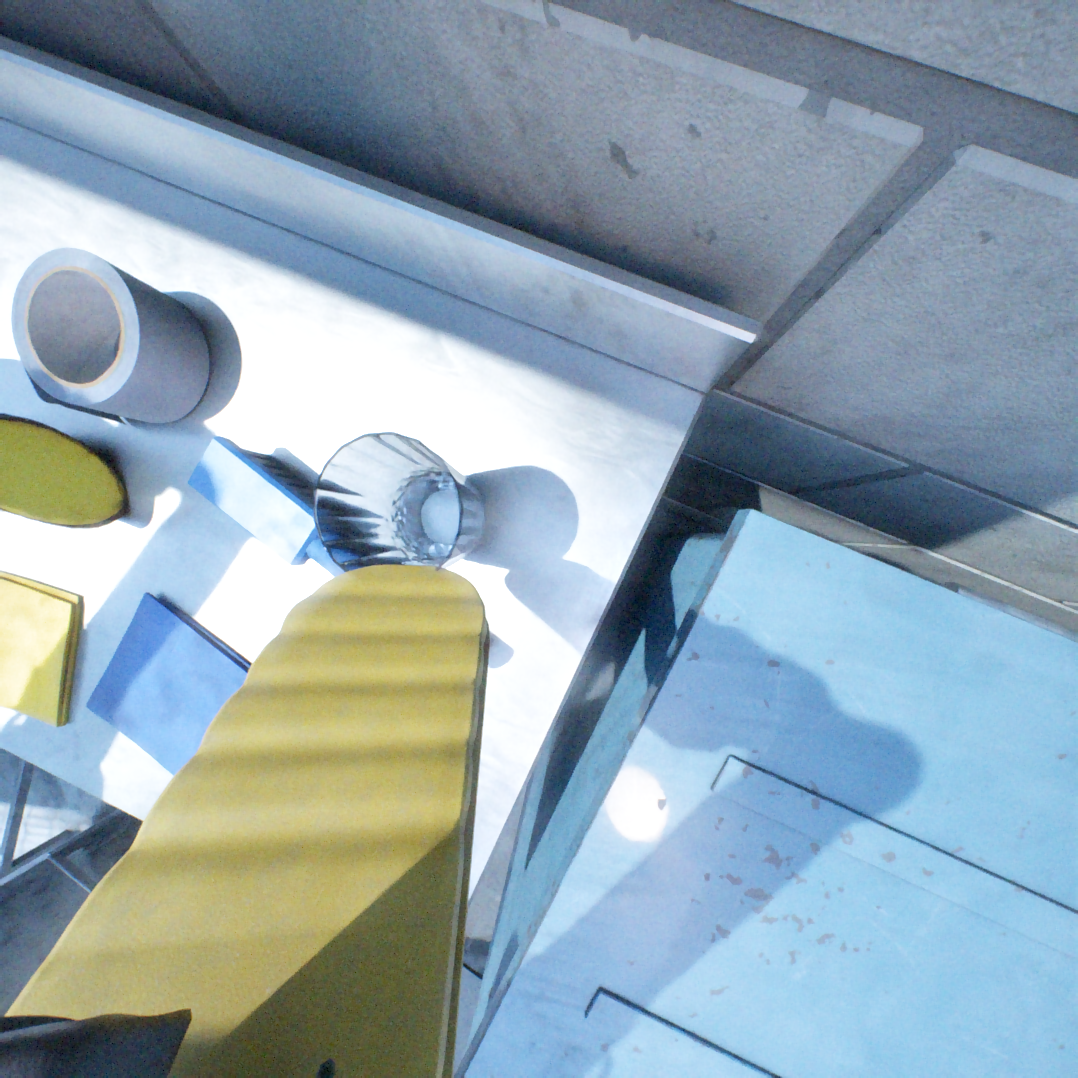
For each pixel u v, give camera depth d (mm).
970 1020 227
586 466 256
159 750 317
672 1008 249
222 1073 66
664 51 119
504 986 271
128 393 246
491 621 277
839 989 234
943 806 214
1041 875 213
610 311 198
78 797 1476
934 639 205
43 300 245
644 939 245
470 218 182
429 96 164
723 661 219
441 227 188
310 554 251
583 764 365
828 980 234
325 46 162
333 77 175
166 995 71
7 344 297
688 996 247
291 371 273
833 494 431
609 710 357
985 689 205
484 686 148
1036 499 271
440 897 87
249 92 205
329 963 77
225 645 303
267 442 281
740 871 233
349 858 91
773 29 106
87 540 309
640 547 595
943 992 227
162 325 247
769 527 208
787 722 219
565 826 334
